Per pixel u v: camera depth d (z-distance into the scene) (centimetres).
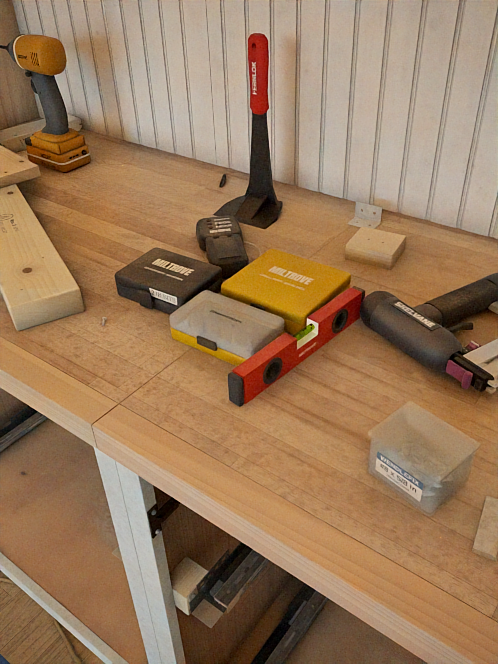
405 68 90.8
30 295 79.5
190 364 73.3
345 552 52.6
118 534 84.4
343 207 105.7
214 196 111.0
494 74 84.0
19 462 163.6
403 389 68.6
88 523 147.4
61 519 148.6
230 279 81.6
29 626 143.7
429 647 47.6
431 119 92.1
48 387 70.9
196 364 73.3
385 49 91.5
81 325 80.4
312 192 111.0
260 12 100.6
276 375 69.7
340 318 77.1
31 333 79.4
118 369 73.0
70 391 70.2
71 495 154.3
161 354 75.0
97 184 116.9
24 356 75.6
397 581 50.4
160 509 77.1
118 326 80.0
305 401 67.6
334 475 59.2
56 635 141.7
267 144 99.6
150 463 61.7
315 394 68.4
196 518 90.0
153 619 93.0
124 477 73.7
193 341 74.9
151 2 113.0
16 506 152.2
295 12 96.9
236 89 110.9
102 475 77.5
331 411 66.2
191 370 72.4
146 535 78.4
